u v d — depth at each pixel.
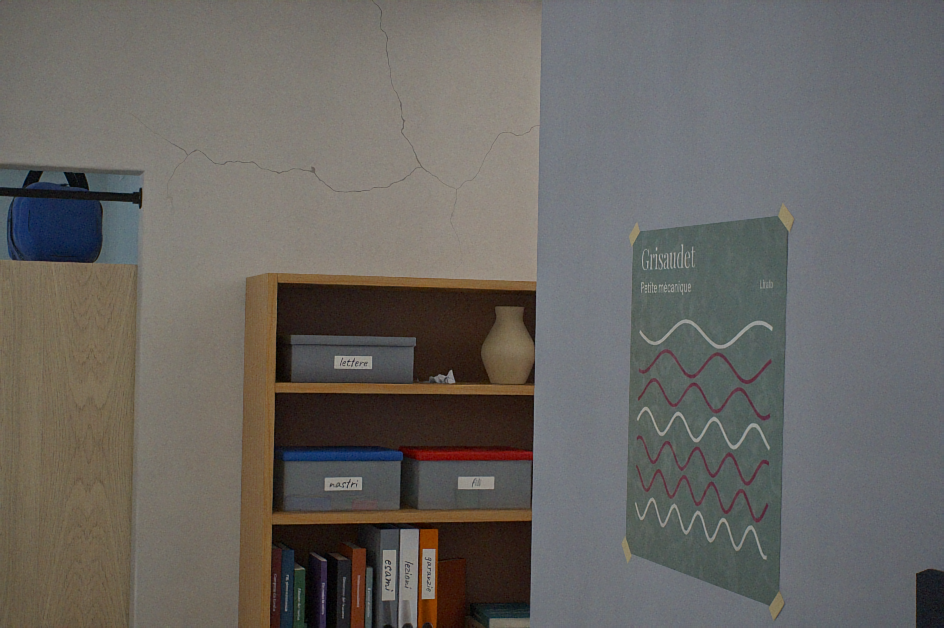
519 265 4.167
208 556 3.915
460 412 4.094
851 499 1.642
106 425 3.987
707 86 1.992
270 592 3.629
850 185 1.660
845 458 1.656
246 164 3.955
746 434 1.867
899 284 1.567
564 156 2.473
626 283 2.225
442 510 3.804
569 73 2.461
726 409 1.918
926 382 1.518
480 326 4.113
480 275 4.135
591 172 2.362
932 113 1.520
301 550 3.966
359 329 4.017
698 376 1.994
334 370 3.721
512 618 3.861
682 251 2.049
